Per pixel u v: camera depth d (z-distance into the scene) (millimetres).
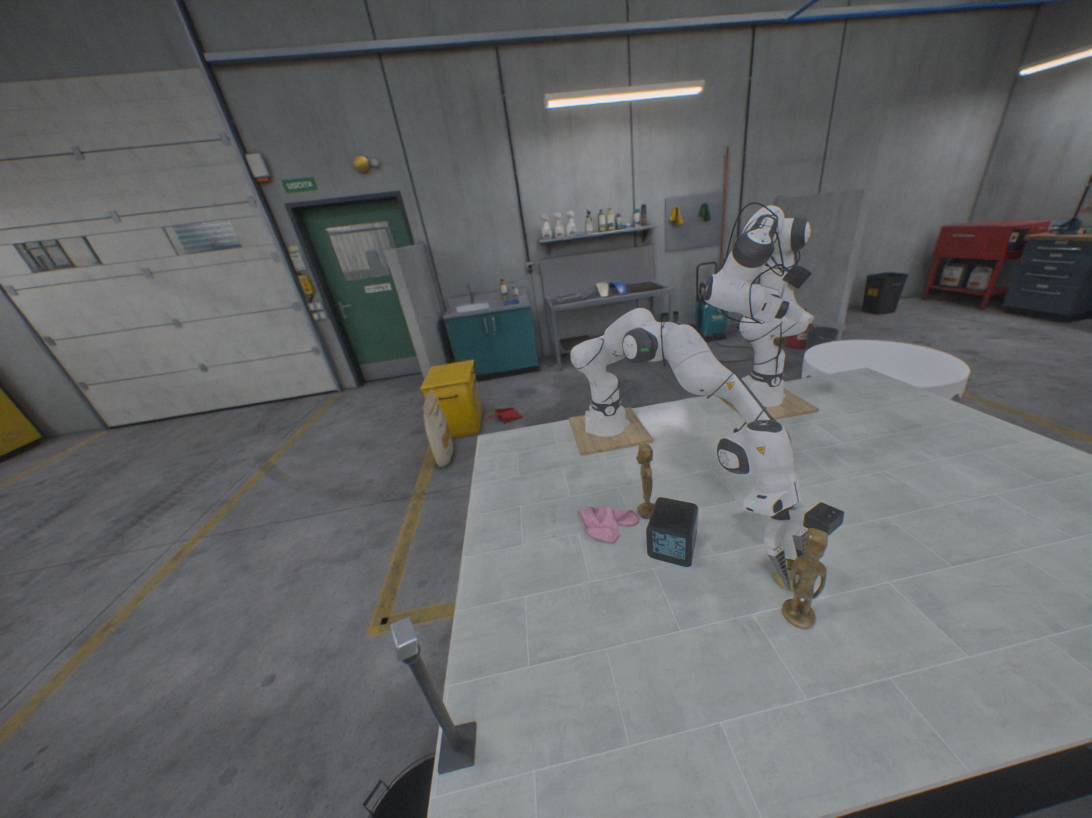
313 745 1404
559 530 1090
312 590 2046
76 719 1583
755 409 938
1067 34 4194
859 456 1234
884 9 4045
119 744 1480
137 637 1906
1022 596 778
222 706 1563
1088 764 979
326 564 2204
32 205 3584
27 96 3284
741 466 848
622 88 3368
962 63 4488
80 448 4136
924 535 936
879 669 690
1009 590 792
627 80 4010
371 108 3755
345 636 1782
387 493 2759
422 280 3953
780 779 576
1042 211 4628
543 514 1157
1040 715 608
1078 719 599
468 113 3901
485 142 4029
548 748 641
